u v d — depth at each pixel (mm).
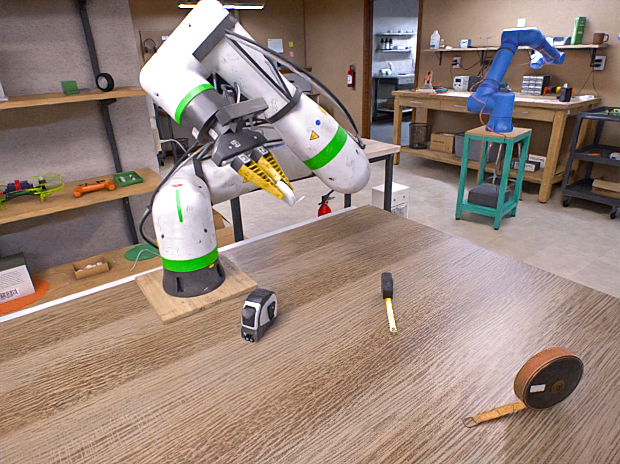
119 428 622
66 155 1836
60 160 1828
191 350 784
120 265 1917
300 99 861
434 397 654
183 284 941
